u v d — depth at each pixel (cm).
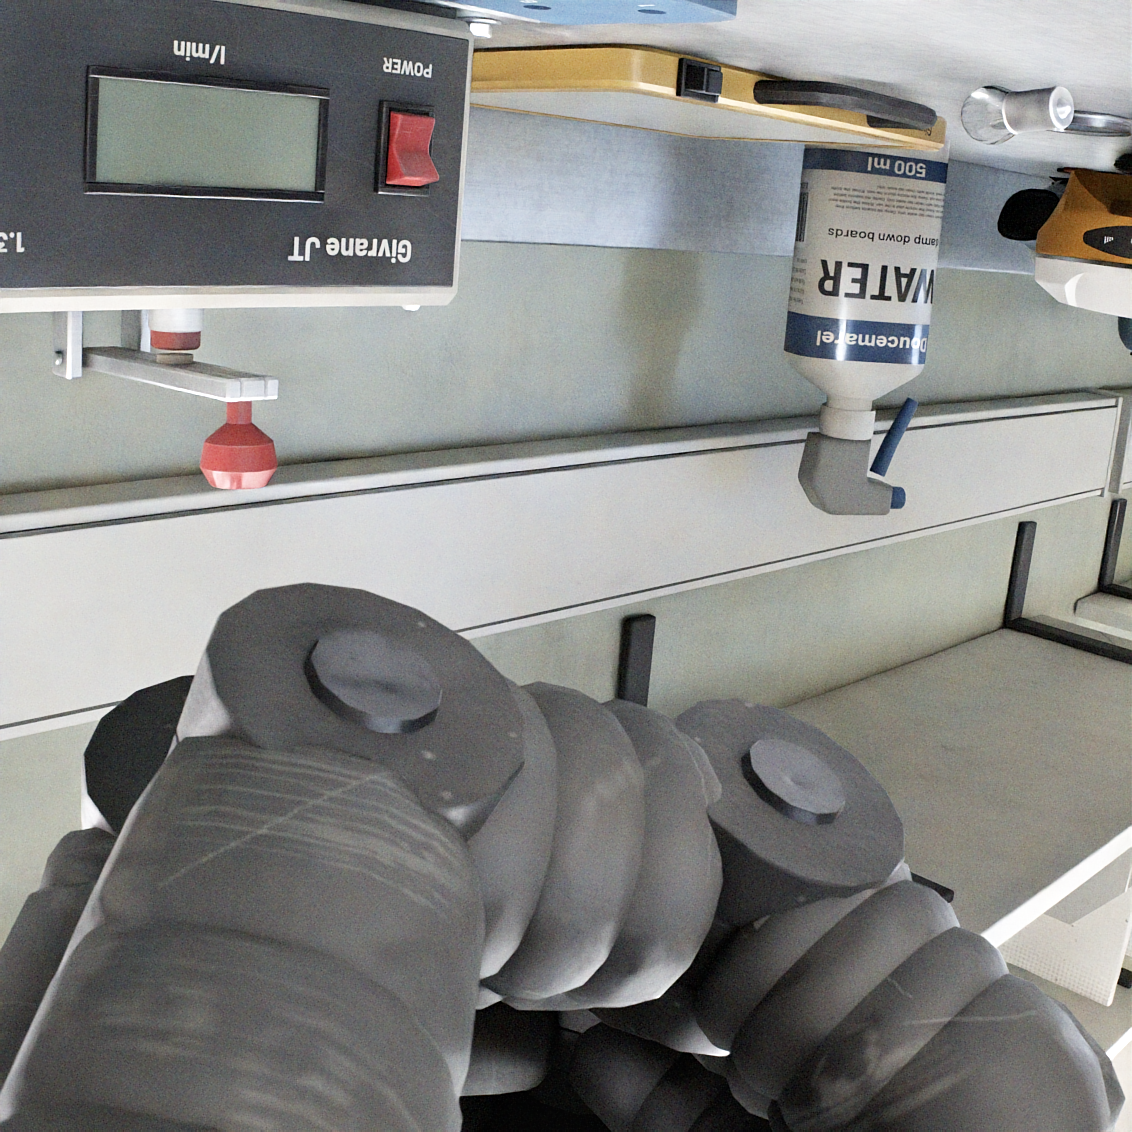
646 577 81.3
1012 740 98.5
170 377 42.4
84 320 56.7
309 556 63.3
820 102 51.6
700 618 92.8
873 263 77.0
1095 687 111.7
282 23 34.3
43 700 55.1
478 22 41.2
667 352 84.0
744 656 97.7
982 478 109.5
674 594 90.2
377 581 66.6
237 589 60.9
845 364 78.3
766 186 83.7
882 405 103.2
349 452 68.5
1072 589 138.7
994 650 120.1
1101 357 131.1
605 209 74.3
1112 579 143.9
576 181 72.2
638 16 30.2
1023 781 91.0
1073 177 60.0
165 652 58.9
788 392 94.1
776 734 5.4
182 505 58.2
